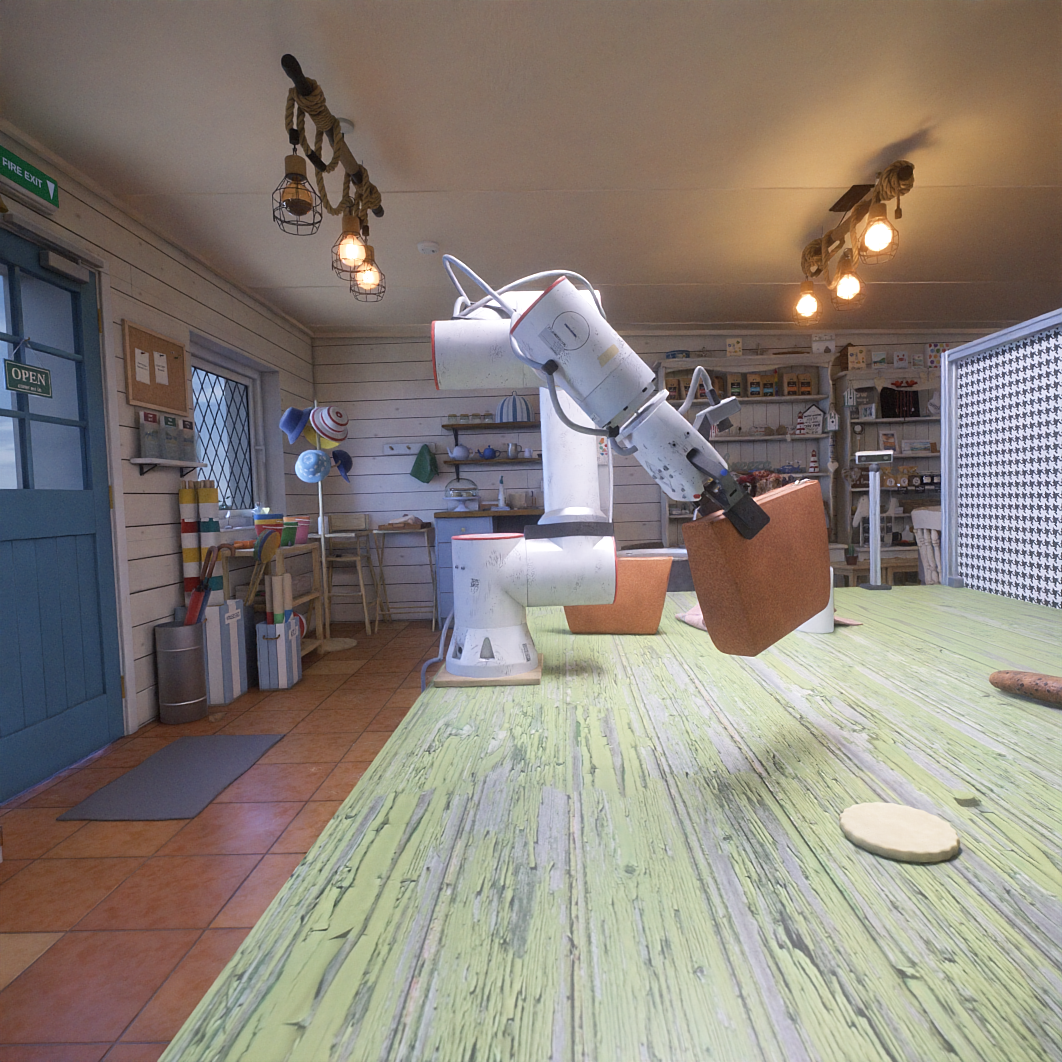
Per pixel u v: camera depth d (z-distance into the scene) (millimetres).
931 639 1228
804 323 5142
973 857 508
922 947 411
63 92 2204
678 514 5275
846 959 403
